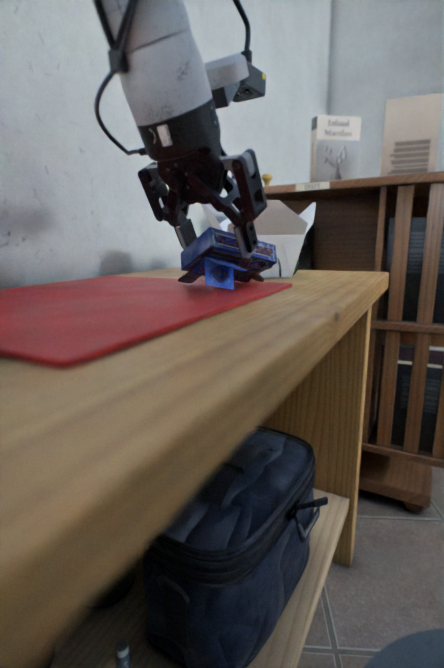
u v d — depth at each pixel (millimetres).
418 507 891
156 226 813
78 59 606
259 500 461
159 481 119
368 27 1699
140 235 772
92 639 477
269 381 197
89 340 226
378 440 864
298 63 1450
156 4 290
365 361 662
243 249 412
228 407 157
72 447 118
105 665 448
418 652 312
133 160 734
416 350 788
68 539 89
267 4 1173
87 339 229
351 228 958
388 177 735
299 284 516
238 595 409
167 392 159
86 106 628
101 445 119
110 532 102
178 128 336
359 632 633
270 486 489
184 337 248
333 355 683
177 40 307
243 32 1060
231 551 390
